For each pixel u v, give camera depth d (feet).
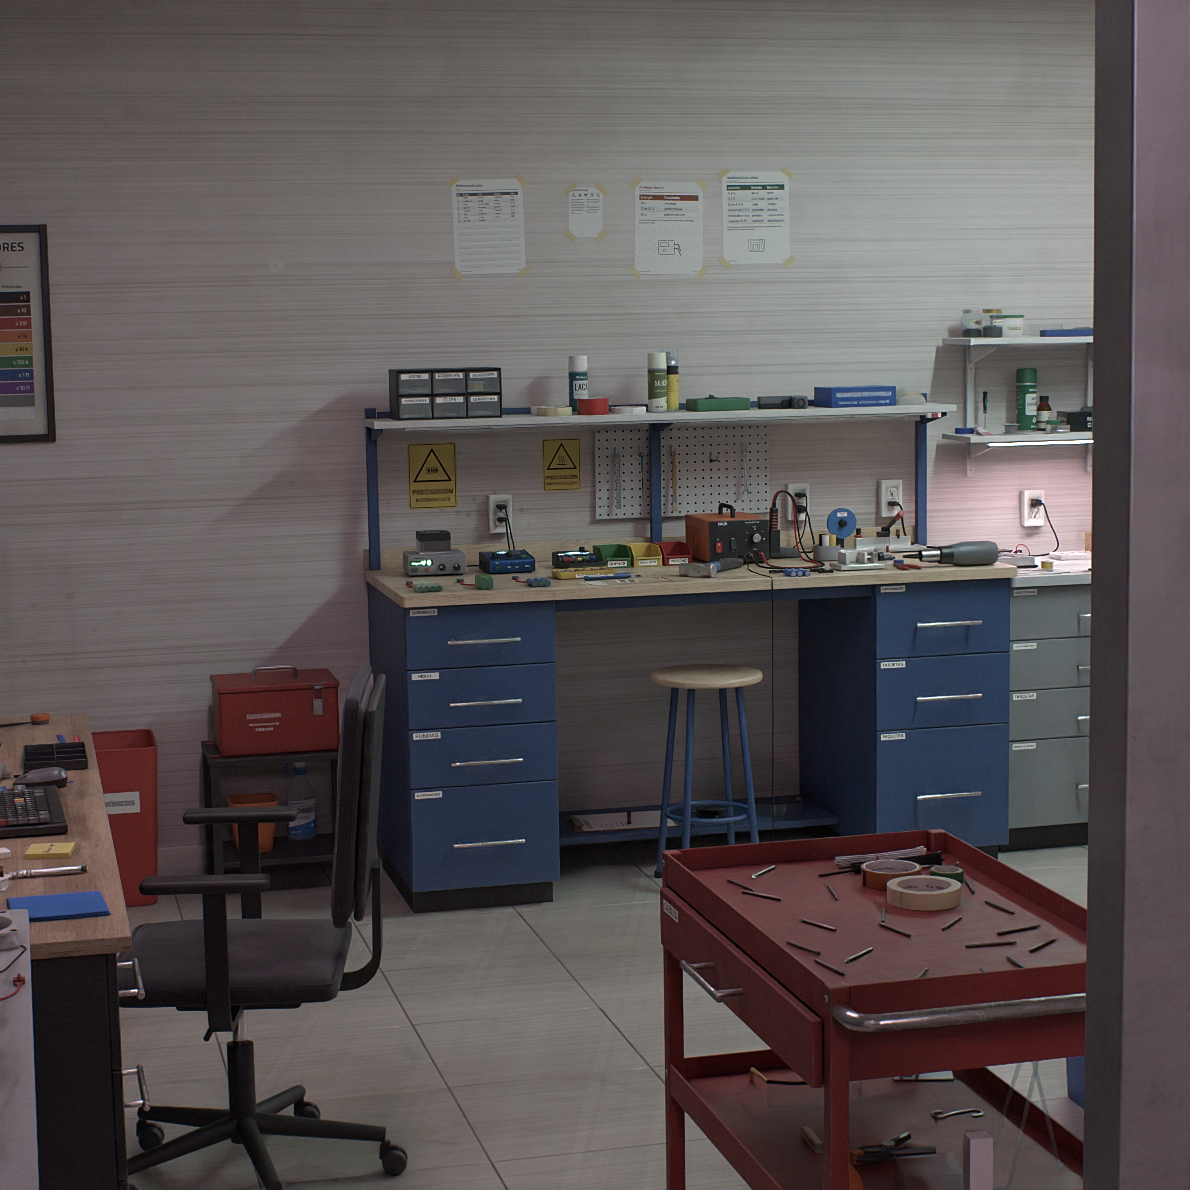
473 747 20.603
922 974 9.363
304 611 22.365
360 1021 17.700
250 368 21.955
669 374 22.400
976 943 9.783
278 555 22.236
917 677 21.595
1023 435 23.107
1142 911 5.332
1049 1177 9.966
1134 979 5.348
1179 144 5.124
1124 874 5.312
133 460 21.784
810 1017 9.053
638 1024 17.504
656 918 20.529
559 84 22.367
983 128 23.512
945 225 23.535
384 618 21.448
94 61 21.255
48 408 21.473
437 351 22.384
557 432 22.780
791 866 11.246
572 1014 17.789
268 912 20.957
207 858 22.095
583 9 22.337
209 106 21.565
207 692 22.223
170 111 21.481
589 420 21.900
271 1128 14.434
